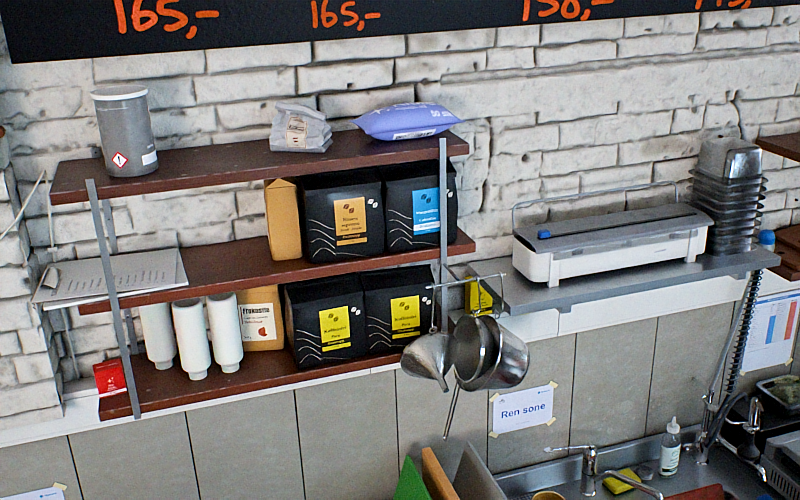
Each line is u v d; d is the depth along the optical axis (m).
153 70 1.752
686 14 2.130
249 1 1.714
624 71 2.133
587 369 2.489
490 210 2.177
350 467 2.337
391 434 2.339
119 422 1.987
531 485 2.566
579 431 2.581
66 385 1.948
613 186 2.266
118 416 1.772
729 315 2.599
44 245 1.819
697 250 2.152
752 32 2.214
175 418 2.089
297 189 1.967
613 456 2.637
